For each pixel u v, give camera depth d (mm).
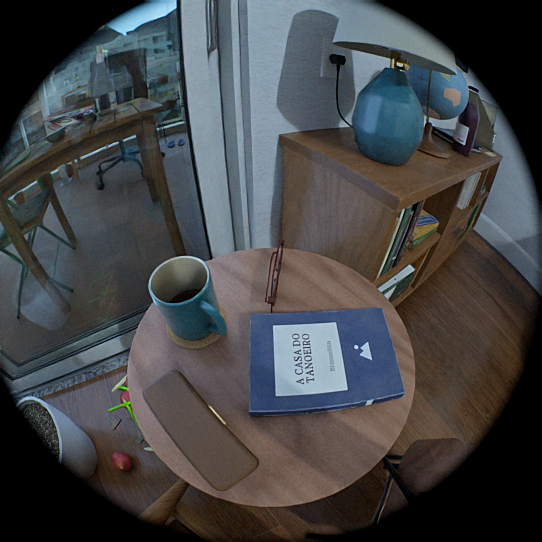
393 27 219
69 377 740
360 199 453
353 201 472
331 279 431
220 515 450
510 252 1133
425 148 554
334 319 347
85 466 425
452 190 624
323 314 354
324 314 354
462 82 361
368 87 386
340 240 557
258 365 302
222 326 289
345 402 261
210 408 259
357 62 528
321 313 355
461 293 1011
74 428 487
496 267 1125
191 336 328
